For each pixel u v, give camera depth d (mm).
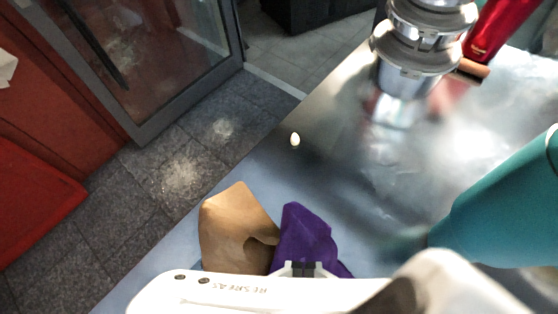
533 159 178
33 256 1226
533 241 190
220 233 337
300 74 1709
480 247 243
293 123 499
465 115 478
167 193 1354
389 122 483
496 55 557
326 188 428
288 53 1827
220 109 1612
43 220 1211
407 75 440
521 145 435
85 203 1360
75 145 1279
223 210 397
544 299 318
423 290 58
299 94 1615
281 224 379
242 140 1482
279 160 461
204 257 355
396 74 462
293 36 1925
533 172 175
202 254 360
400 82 471
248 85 1695
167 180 1393
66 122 1178
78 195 1328
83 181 1434
